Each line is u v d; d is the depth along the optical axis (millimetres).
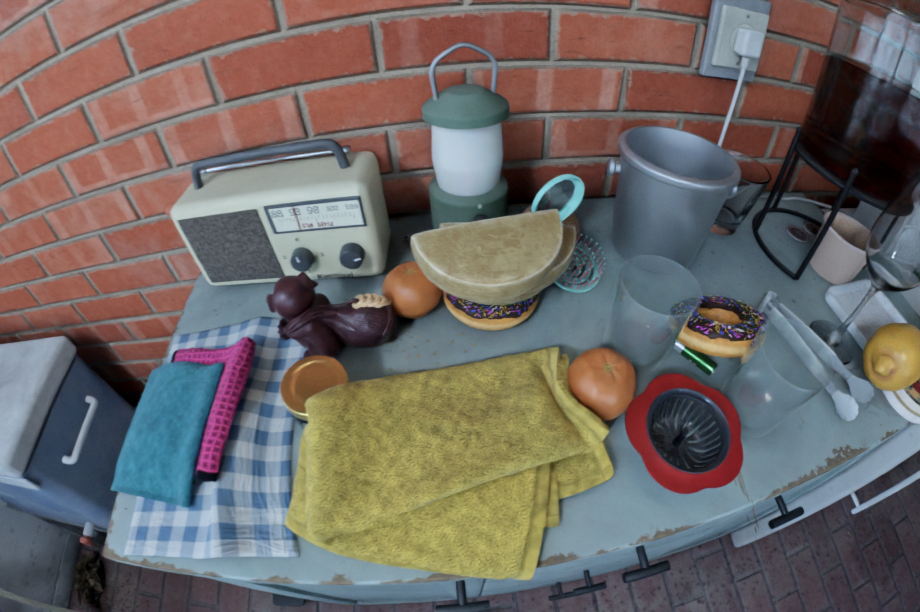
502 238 335
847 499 844
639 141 448
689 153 440
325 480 258
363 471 275
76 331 682
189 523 277
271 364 395
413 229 545
